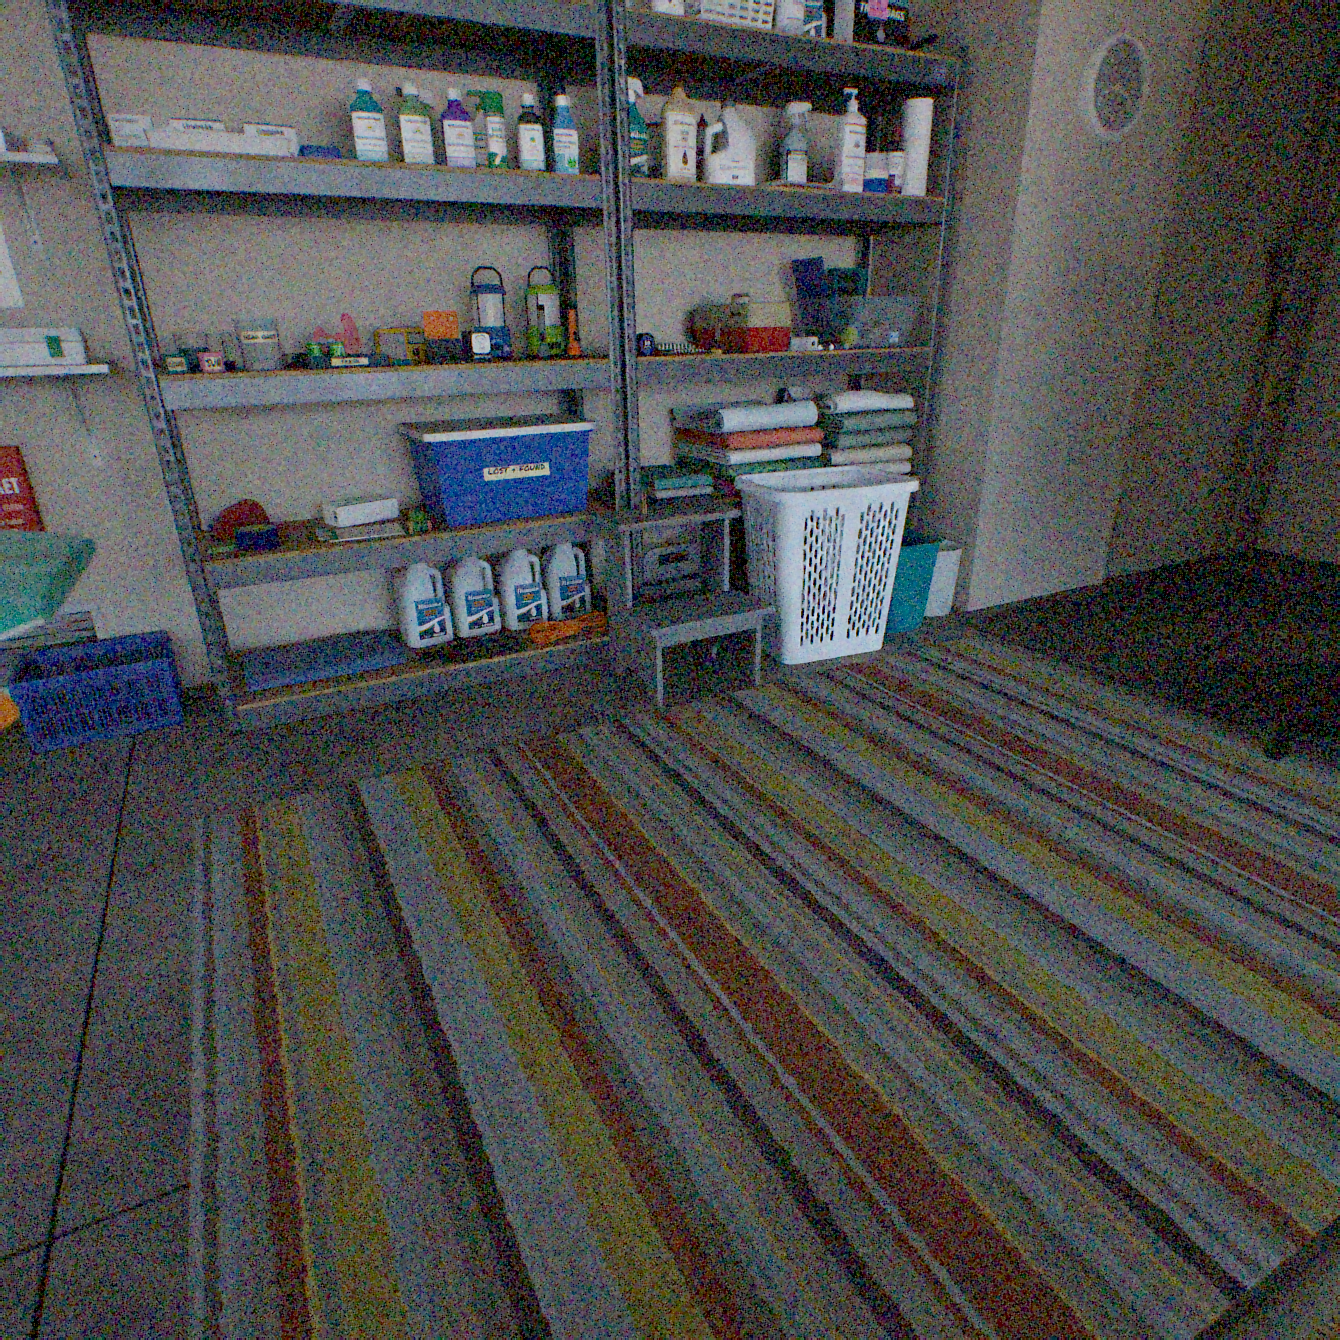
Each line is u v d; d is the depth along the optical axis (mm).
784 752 2106
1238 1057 1209
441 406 2668
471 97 2424
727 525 2501
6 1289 953
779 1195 1031
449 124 2113
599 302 2789
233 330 2345
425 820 1846
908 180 2742
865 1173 1056
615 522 2351
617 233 2325
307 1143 1111
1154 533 3499
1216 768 1986
